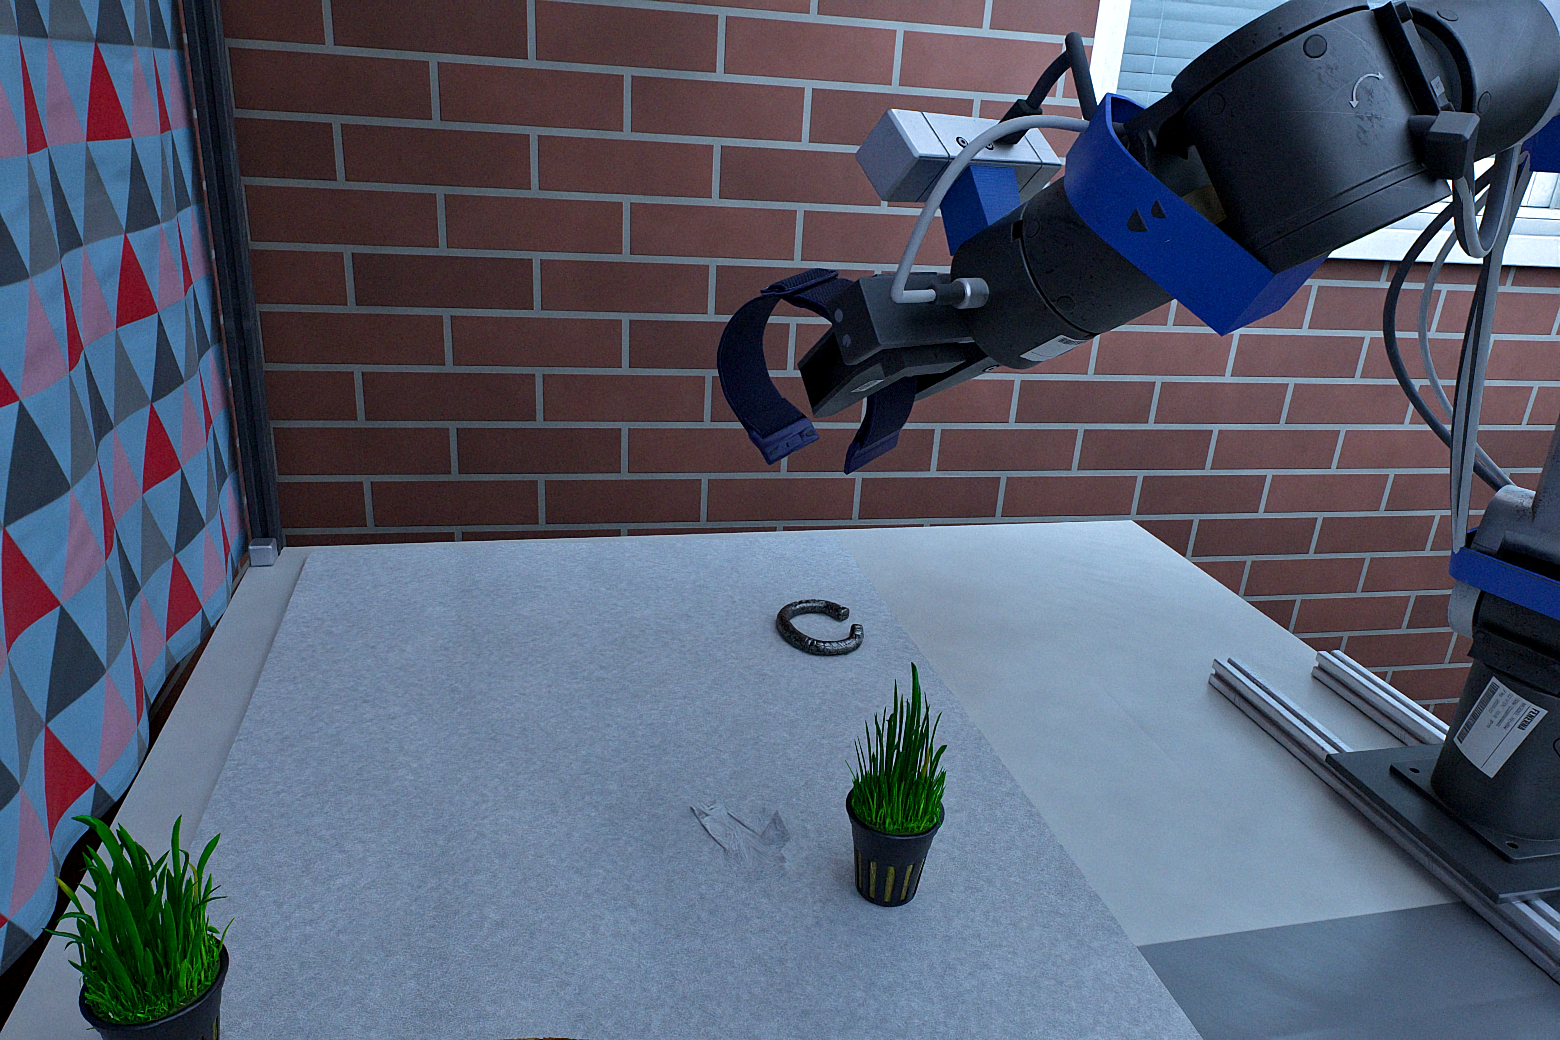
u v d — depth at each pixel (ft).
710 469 4.474
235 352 2.713
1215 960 1.734
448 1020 1.505
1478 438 5.202
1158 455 4.879
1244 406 4.874
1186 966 1.718
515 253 4.003
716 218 4.101
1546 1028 1.644
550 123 3.862
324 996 1.535
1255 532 5.145
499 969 1.593
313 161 3.756
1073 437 4.758
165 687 3.092
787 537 3.258
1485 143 1.122
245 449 2.805
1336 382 4.924
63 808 1.782
